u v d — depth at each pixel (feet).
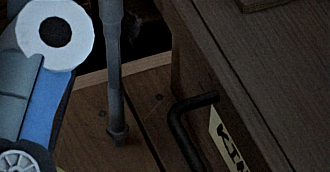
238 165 1.946
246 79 1.696
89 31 0.950
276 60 1.730
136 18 2.662
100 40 2.641
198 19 1.802
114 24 1.815
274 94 1.672
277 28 1.789
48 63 0.922
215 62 1.724
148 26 2.680
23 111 0.893
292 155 1.577
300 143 1.595
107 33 1.845
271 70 1.712
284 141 1.598
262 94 1.671
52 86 0.930
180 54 2.135
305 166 1.561
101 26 2.609
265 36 1.773
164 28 2.738
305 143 1.595
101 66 2.763
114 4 1.758
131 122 2.279
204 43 1.757
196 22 1.796
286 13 1.818
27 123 0.901
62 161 2.193
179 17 1.823
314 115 1.639
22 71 0.907
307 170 1.555
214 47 1.751
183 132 1.661
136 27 2.696
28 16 0.924
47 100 0.926
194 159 1.619
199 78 1.823
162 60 2.492
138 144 2.232
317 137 1.604
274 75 1.704
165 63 2.484
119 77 1.981
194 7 1.835
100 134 2.252
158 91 2.349
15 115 0.890
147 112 2.301
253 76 1.701
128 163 2.193
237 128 1.675
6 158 0.857
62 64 0.928
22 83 0.903
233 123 1.691
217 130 2.023
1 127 0.885
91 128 2.264
